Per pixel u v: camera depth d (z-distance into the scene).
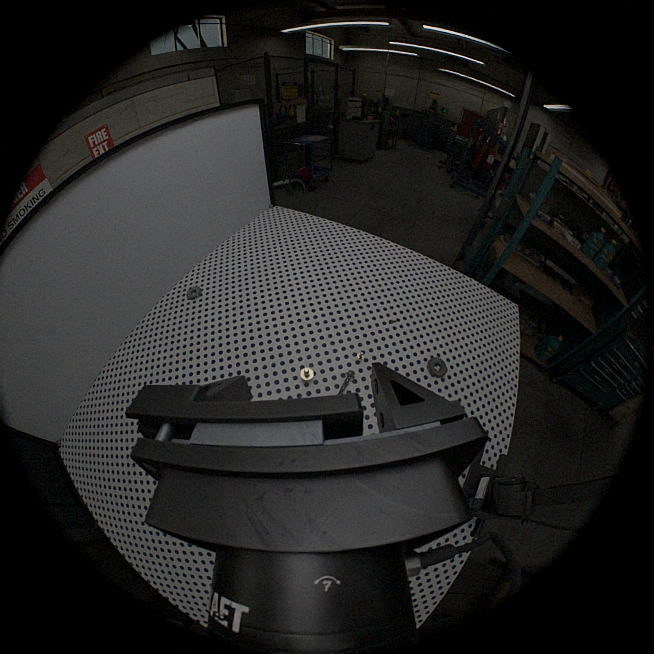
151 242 0.591
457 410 0.079
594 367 0.891
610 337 0.699
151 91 0.367
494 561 0.630
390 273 0.799
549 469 0.950
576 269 0.965
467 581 0.612
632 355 0.540
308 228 0.946
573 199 0.690
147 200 0.500
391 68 3.868
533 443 1.100
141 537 0.303
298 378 0.585
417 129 5.410
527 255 1.107
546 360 1.351
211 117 0.500
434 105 4.186
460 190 3.383
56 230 0.272
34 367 0.294
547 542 0.579
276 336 0.652
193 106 0.566
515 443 1.128
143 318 0.683
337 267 0.809
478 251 1.518
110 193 0.377
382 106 3.824
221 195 0.758
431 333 0.662
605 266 0.585
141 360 0.594
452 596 0.562
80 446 0.404
